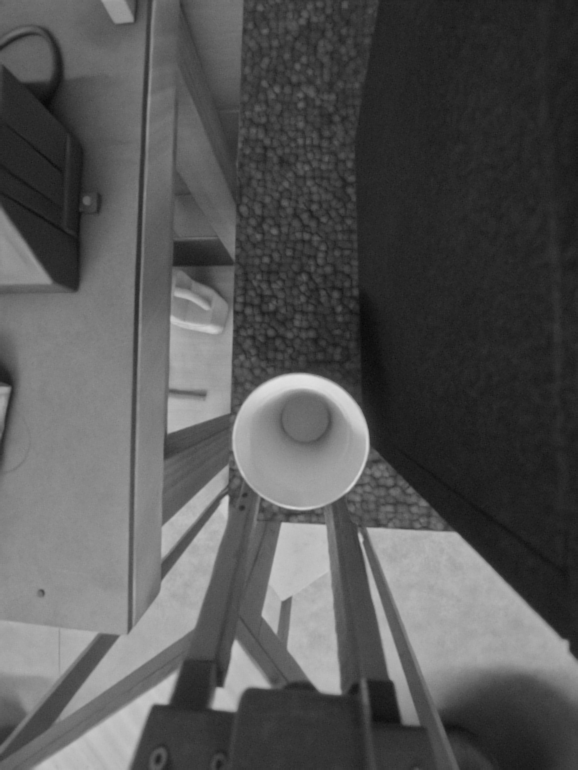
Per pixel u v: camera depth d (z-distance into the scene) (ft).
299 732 0.181
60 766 0.683
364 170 0.697
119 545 0.679
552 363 0.168
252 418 0.544
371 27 0.832
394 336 0.489
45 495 0.694
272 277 0.852
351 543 0.429
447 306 0.297
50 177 0.599
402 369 0.451
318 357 0.842
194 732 0.216
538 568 0.182
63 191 0.638
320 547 2.630
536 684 3.259
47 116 0.585
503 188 0.206
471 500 0.261
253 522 0.447
